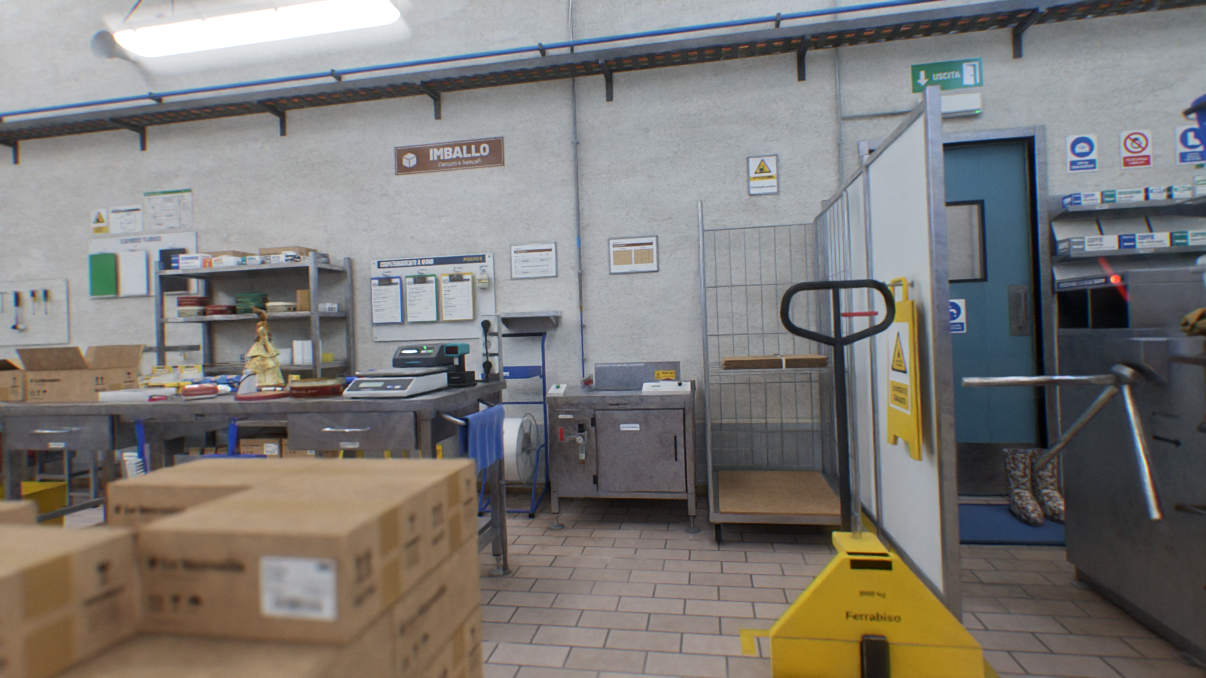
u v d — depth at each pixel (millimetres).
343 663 682
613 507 3410
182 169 4239
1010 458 3017
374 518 755
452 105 3872
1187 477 1709
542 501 3583
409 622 830
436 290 3838
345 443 1973
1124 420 1960
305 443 2000
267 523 744
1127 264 3164
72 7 4415
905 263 2058
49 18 4452
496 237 3815
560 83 3742
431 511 908
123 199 4328
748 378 3530
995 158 3365
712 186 3571
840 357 1800
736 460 3535
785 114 3497
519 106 3790
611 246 3672
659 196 3628
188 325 4226
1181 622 1751
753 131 3529
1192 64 3127
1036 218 3264
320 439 1990
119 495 987
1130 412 1779
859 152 3411
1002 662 1747
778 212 3502
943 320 1755
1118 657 1751
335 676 667
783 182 3497
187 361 4226
